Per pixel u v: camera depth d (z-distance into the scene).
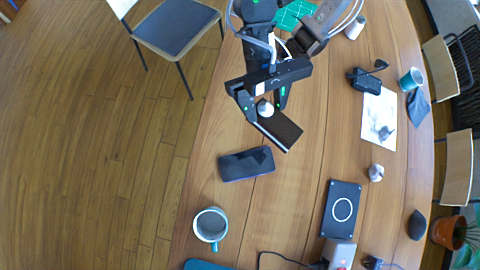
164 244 1.212
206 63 1.471
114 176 1.287
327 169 0.593
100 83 1.422
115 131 1.350
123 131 1.352
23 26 1.587
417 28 1.724
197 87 1.430
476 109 1.119
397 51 0.707
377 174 0.556
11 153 1.269
